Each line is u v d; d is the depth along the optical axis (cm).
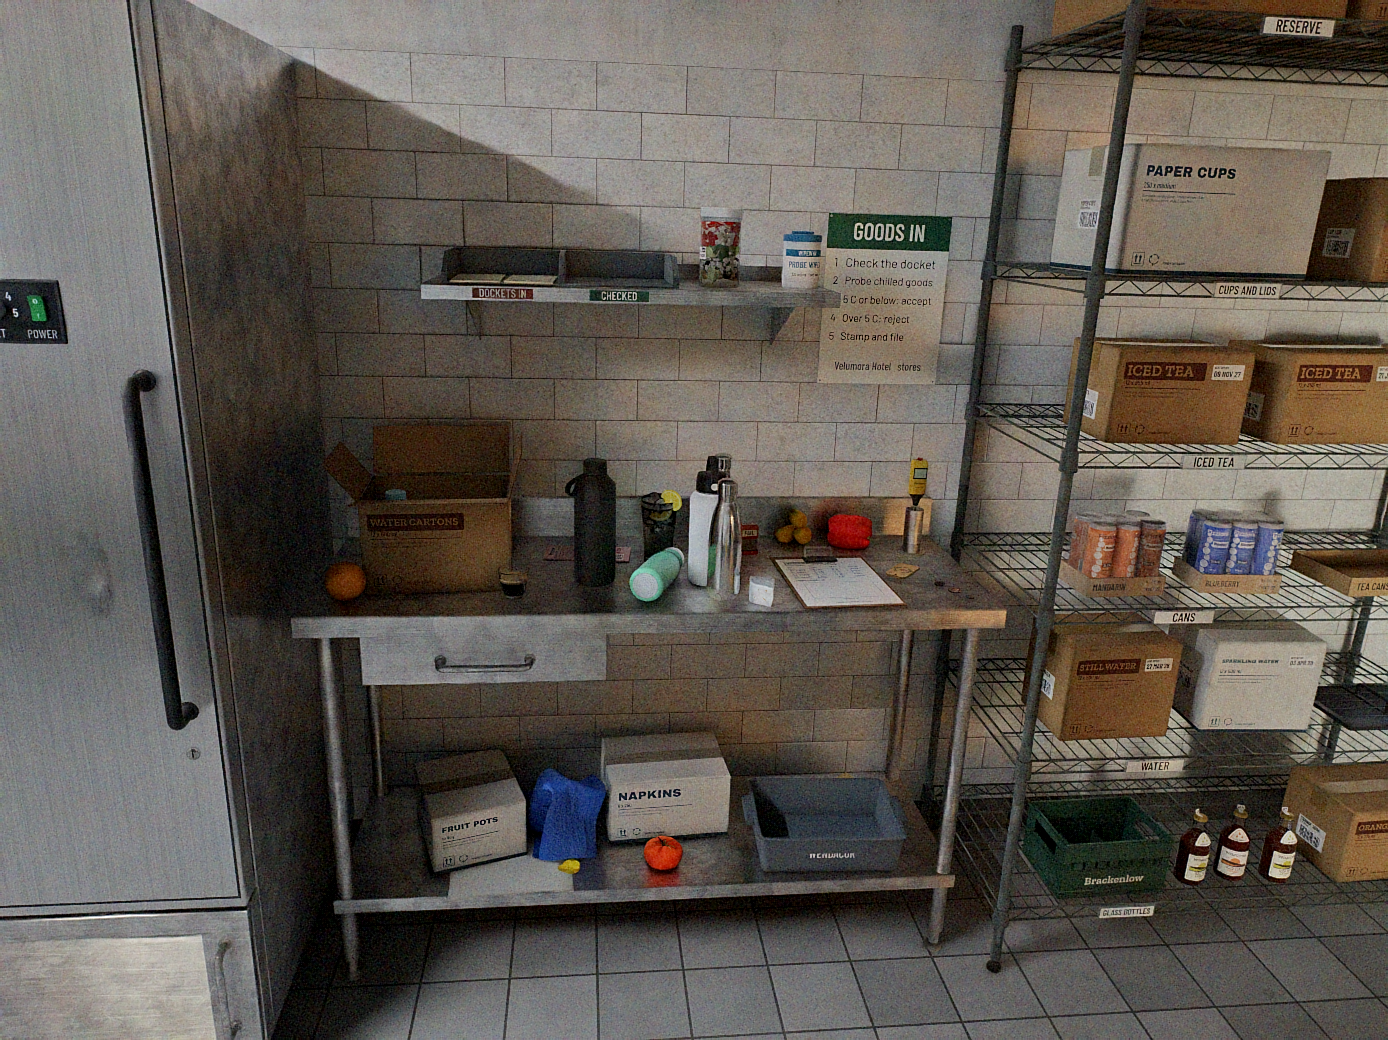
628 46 216.0
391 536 201.9
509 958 232.1
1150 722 227.2
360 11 208.6
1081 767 285.2
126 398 144.1
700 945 238.2
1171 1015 221.7
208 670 164.7
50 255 143.3
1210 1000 226.3
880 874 231.5
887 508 252.3
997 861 273.1
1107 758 219.4
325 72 211.3
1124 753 285.3
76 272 144.3
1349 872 240.9
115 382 149.4
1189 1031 217.4
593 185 223.8
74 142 139.2
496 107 216.9
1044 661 209.2
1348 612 278.9
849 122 225.5
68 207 141.6
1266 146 237.1
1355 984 232.6
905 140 228.0
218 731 168.0
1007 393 248.9
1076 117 230.5
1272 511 266.8
